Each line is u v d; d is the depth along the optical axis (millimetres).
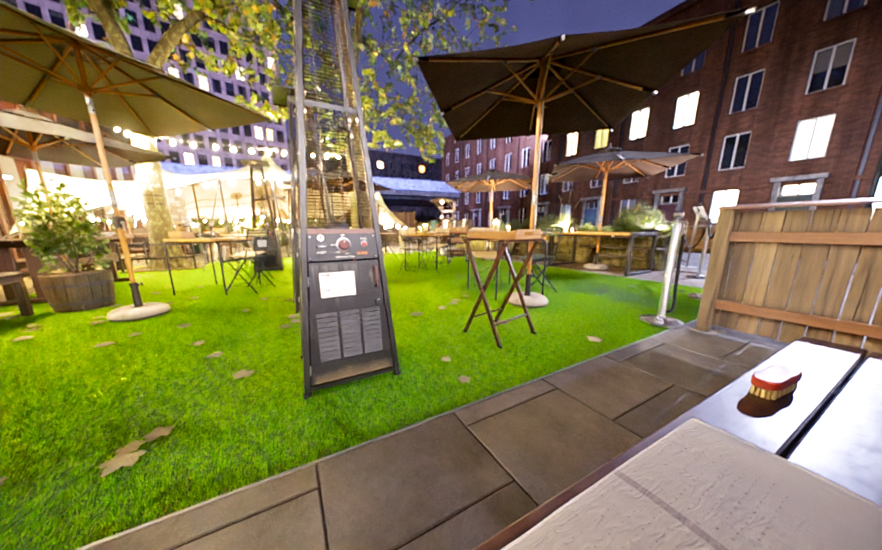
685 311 2795
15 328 2447
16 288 2715
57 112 2806
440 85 2416
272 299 3374
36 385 1546
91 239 2926
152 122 3266
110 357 1871
